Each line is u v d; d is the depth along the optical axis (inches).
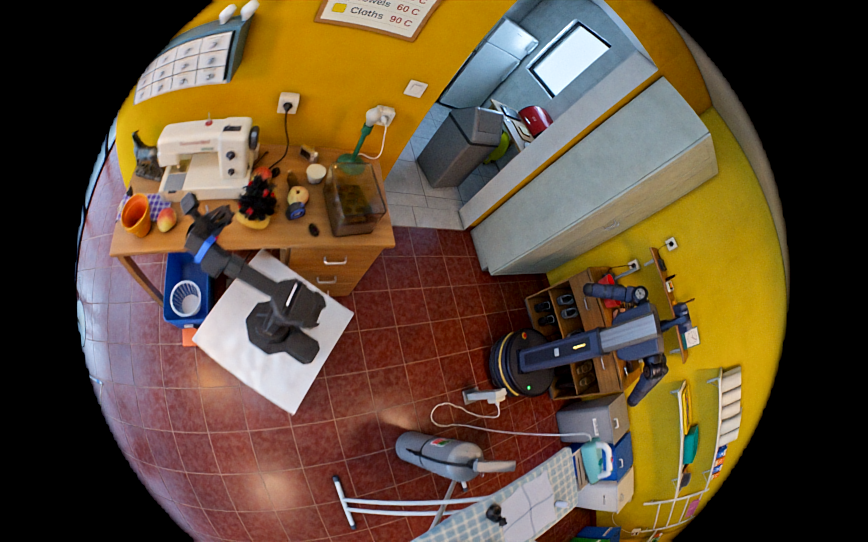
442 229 94.03
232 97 30.38
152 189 27.35
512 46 95.52
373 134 49.12
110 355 30.43
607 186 56.10
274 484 43.81
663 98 38.20
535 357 69.95
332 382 60.22
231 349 33.33
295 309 24.46
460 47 33.96
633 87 42.35
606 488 64.82
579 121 57.22
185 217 29.99
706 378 52.53
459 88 118.19
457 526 27.98
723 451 32.89
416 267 83.37
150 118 22.80
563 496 37.20
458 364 77.93
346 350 64.76
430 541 25.53
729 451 32.90
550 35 87.26
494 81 116.16
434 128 115.66
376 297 73.76
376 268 76.91
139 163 24.88
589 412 76.28
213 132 24.99
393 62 34.84
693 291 59.31
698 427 50.78
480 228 95.26
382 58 33.66
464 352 80.36
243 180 33.74
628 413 75.82
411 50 33.28
